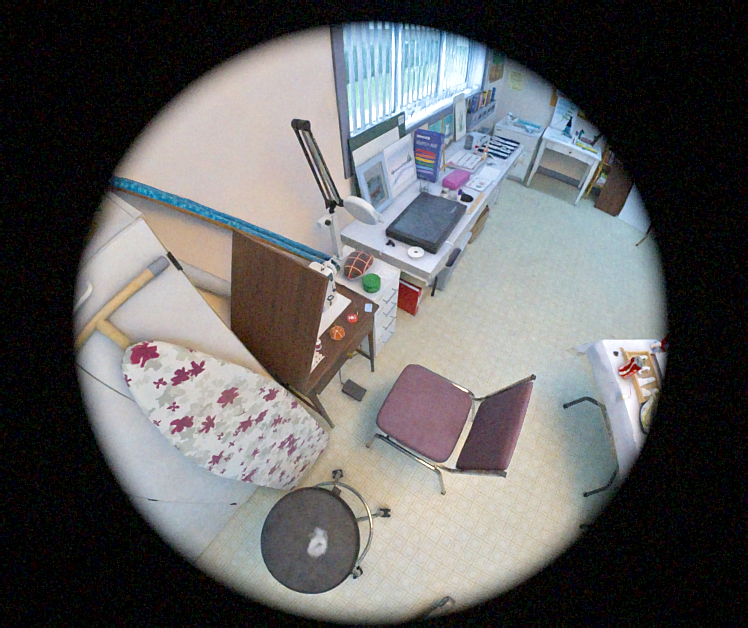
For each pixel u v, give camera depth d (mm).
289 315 887
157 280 501
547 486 1386
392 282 1419
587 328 1985
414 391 1285
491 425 999
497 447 863
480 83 2384
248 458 936
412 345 1959
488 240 2612
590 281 2273
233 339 769
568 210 2936
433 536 1291
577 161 3051
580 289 2220
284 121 961
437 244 1404
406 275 2367
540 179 3366
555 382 1747
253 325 1017
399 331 2032
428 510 1366
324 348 1112
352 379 1822
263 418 919
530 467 1455
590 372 1772
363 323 1179
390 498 1410
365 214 1152
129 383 474
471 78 2393
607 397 1040
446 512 1355
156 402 542
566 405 1612
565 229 2718
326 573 737
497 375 1800
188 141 715
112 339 443
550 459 1470
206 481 952
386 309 1547
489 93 2474
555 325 2013
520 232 2683
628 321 2006
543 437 1548
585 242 2593
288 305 874
